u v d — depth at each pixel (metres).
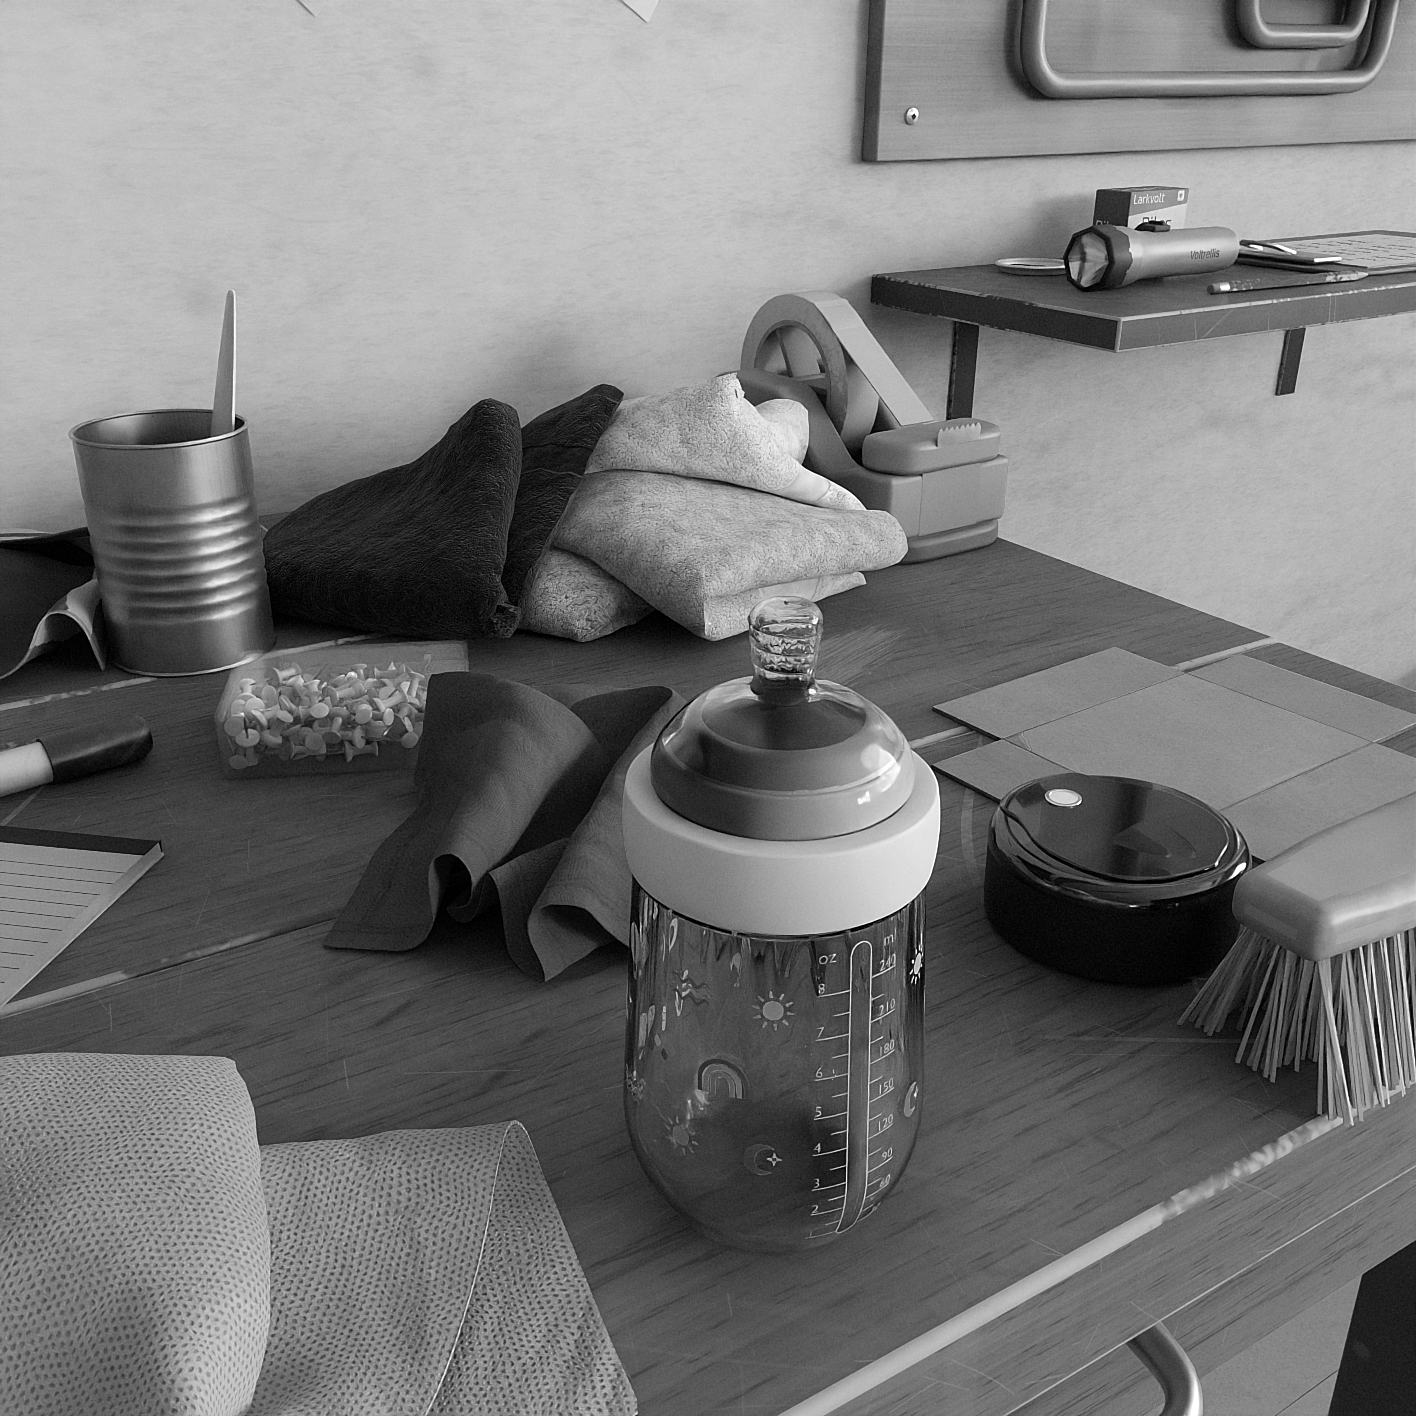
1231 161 1.244
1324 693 0.623
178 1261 0.290
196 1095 0.335
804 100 0.999
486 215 0.905
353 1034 0.402
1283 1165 0.366
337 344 0.883
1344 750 0.570
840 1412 0.296
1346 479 1.499
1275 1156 0.362
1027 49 1.045
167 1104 0.329
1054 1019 0.410
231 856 0.493
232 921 0.456
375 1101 0.376
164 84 0.784
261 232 0.837
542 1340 0.304
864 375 0.812
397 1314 0.304
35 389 0.802
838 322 0.830
